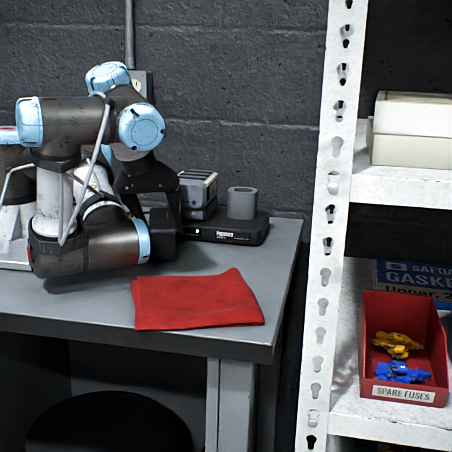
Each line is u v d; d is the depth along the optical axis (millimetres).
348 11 586
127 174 933
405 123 678
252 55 1275
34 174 999
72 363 1482
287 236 1182
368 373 815
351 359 855
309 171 1324
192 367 1415
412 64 1216
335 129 622
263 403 1396
